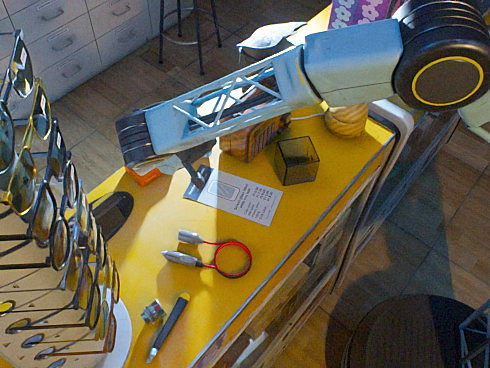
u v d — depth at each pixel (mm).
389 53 564
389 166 1360
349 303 2023
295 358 1882
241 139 1079
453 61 535
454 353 1606
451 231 2244
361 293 2051
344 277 1979
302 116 1254
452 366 1583
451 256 2164
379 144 1197
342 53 587
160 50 2887
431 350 1612
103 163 2474
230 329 983
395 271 2115
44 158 2490
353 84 598
